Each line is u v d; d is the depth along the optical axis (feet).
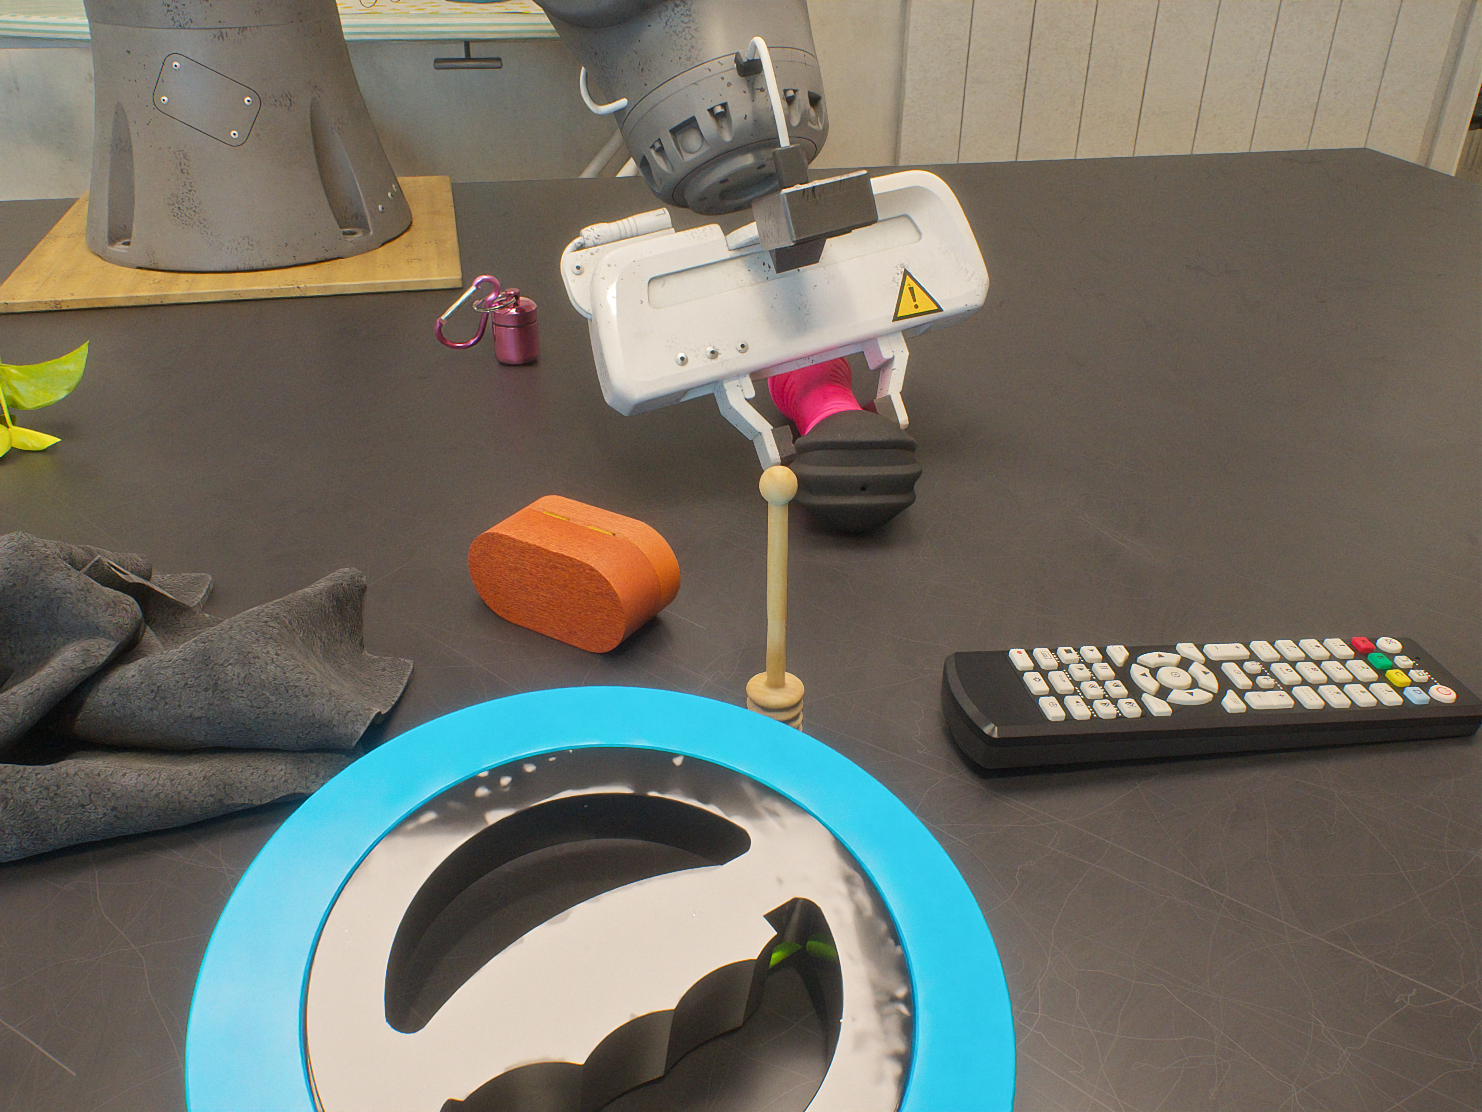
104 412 2.290
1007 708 1.418
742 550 1.882
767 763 1.216
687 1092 1.069
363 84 6.529
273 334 2.657
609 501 2.014
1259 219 3.594
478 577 1.696
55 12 5.222
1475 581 1.834
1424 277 3.131
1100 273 3.120
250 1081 0.912
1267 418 2.345
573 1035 0.968
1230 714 1.441
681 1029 1.049
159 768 1.326
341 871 1.060
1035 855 1.325
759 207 1.825
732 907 1.078
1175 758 1.469
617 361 1.895
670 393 1.920
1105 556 1.883
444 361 2.536
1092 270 3.141
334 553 1.856
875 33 6.910
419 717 1.516
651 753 1.204
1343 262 3.234
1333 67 6.567
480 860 1.131
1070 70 6.498
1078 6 6.345
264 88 2.847
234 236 2.890
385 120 6.636
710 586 1.790
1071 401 2.403
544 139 6.842
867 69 6.997
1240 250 3.316
